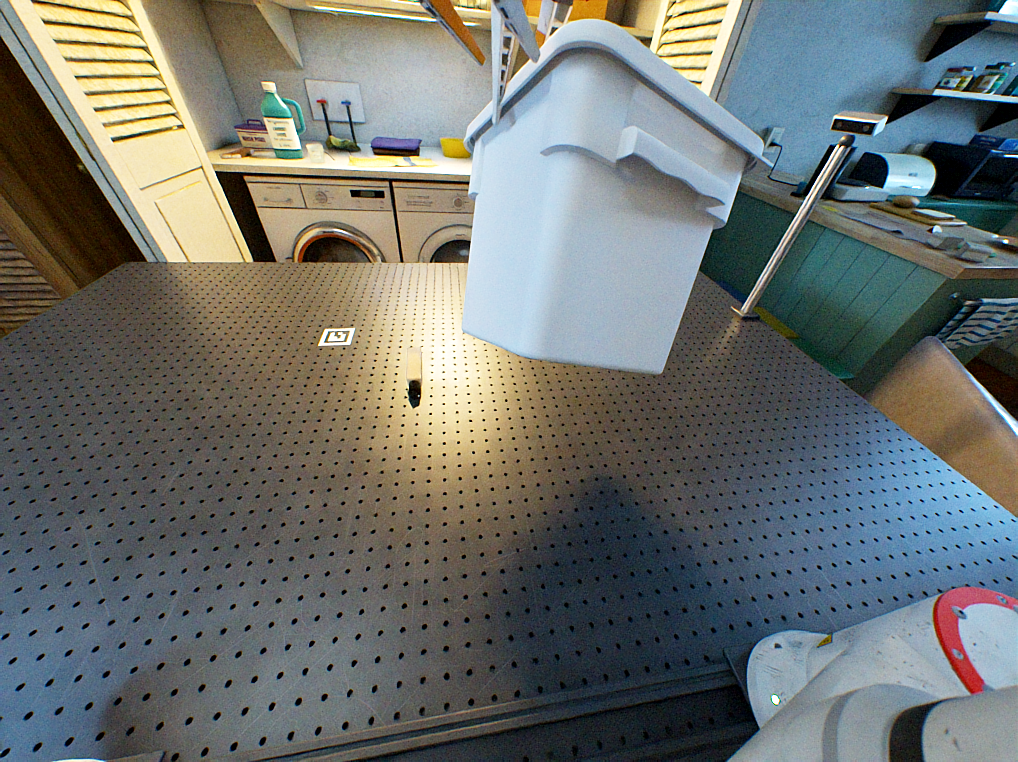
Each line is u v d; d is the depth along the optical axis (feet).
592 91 0.948
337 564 1.503
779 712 0.800
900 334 4.004
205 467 1.809
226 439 1.947
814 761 0.603
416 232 5.640
